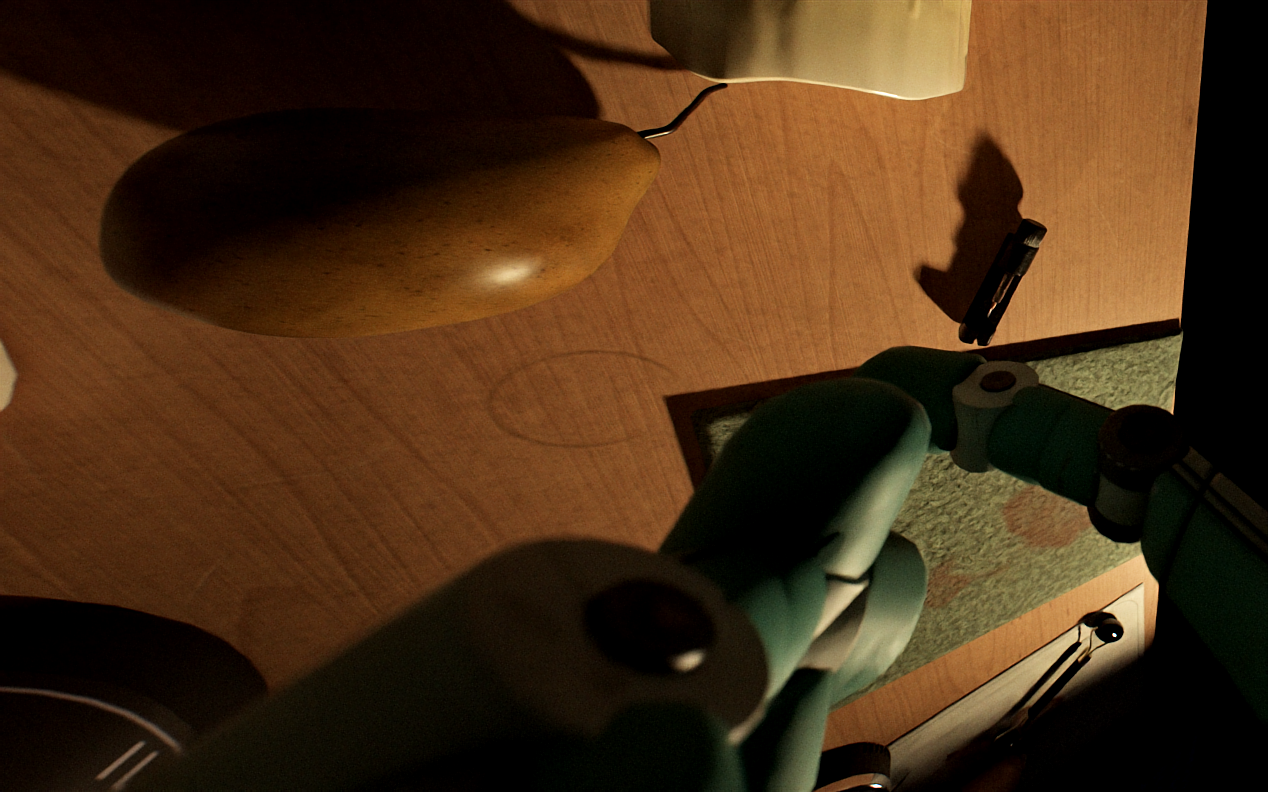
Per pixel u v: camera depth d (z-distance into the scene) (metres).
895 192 0.200
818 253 0.192
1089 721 0.475
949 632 0.309
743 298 0.183
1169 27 0.246
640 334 0.170
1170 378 0.345
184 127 0.110
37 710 0.112
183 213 0.088
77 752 0.115
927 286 0.223
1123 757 0.559
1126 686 0.494
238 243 0.091
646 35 0.145
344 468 0.142
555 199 0.122
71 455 0.116
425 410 0.147
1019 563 0.324
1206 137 0.940
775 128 0.170
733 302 0.182
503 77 0.133
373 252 0.100
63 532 0.119
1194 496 0.054
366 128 0.102
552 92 0.139
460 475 0.156
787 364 0.200
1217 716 3.195
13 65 0.097
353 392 0.138
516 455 0.162
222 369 0.124
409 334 0.140
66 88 0.101
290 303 0.097
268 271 0.093
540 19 0.133
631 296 0.164
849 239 0.197
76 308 0.110
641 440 0.181
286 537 0.140
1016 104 0.216
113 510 0.122
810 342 0.202
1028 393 0.067
